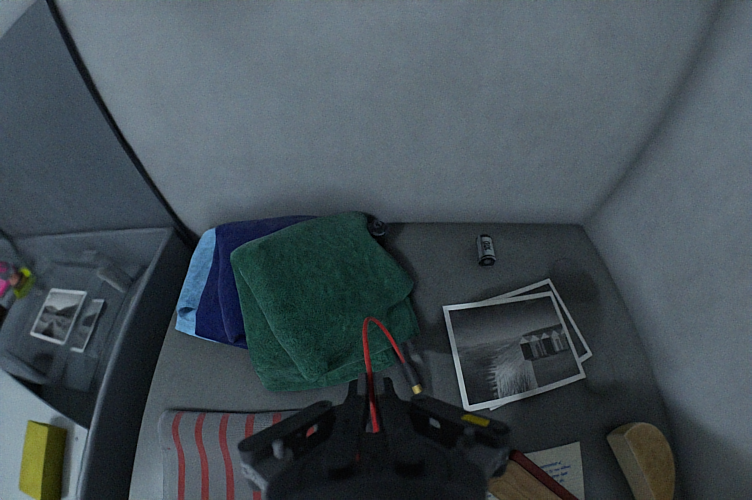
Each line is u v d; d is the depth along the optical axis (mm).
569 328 256
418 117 247
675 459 112
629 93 177
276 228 295
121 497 156
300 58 196
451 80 211
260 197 343
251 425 197
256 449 81
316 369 204
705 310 140
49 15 90
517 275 313
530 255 333
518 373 228
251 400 225
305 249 254
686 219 173
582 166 276
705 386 117
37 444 115
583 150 255
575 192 316
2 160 198
